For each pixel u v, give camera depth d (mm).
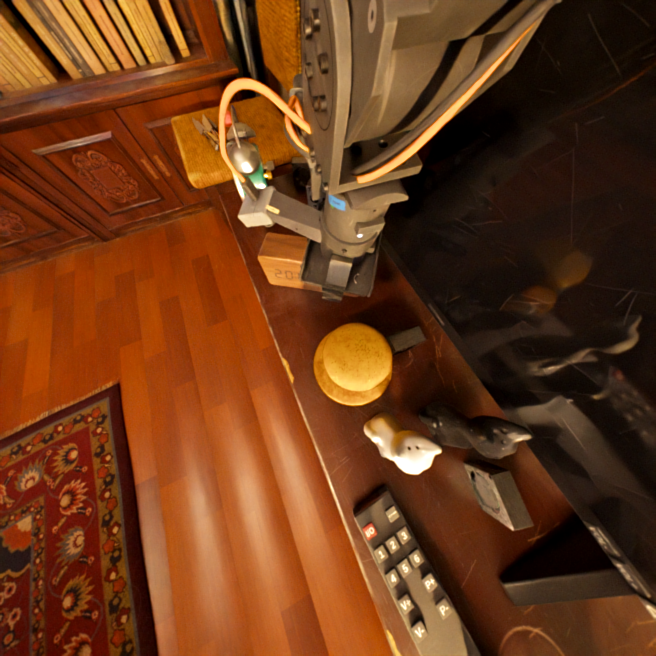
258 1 630
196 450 789
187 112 900
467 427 179
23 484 749
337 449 250
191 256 1150
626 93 86
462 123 145
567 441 167
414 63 82
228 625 614
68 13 694
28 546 683
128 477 752
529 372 174
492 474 201
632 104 86
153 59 825
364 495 232
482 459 243
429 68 84
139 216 1156
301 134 143
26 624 615
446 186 175
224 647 597
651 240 94
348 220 170
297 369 287
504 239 150
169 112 879
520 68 110
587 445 155
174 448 792
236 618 619
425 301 265
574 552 195
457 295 212
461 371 283
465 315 212
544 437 185
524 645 188
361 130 100
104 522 704
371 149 138
